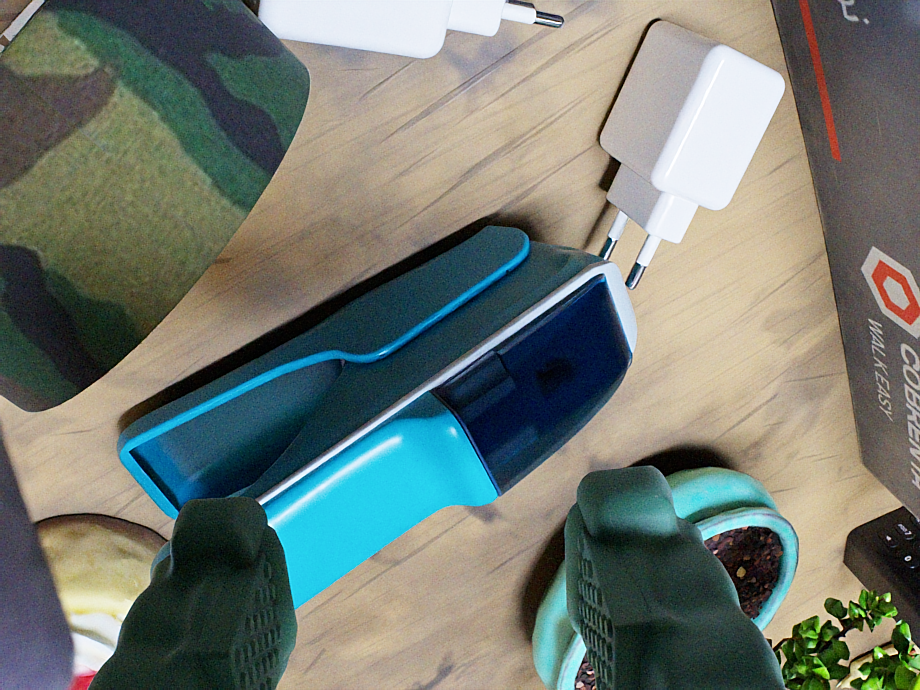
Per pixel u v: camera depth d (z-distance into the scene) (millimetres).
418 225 277
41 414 266
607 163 287
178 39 153
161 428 261
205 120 155
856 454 405
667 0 265
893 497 434
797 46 276
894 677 256
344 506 226
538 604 382
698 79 240
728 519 322
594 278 243
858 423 388
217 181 157
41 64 135
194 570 146
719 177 254
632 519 147
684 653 118
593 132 280
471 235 284
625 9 262
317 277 275
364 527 232
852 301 336
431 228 279
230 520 148
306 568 228
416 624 364
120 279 153
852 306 338
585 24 261
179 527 148
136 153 147
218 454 286
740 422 366
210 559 146
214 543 146
